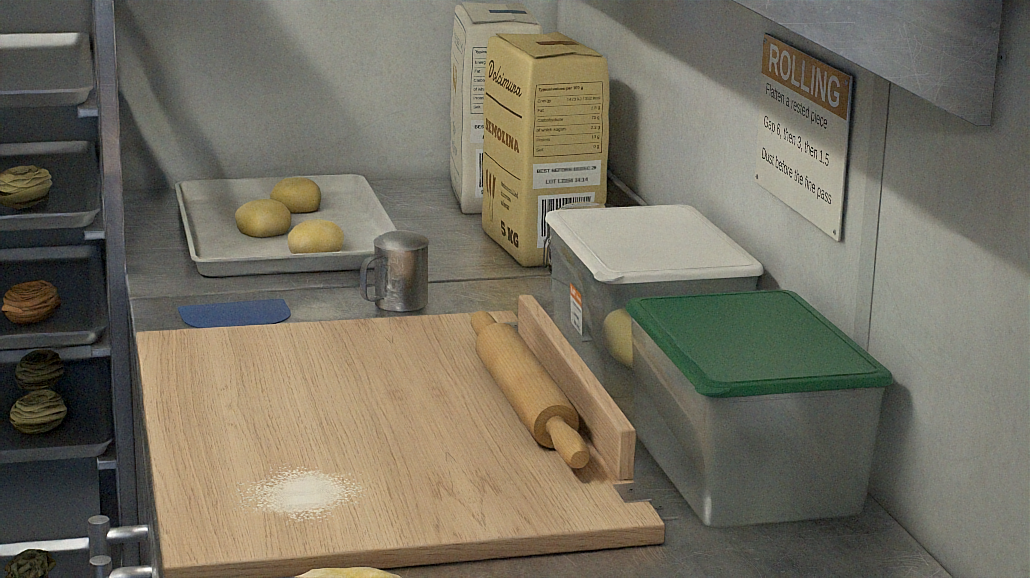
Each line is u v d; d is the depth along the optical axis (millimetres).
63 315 2585
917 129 1680
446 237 2630
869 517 1763
